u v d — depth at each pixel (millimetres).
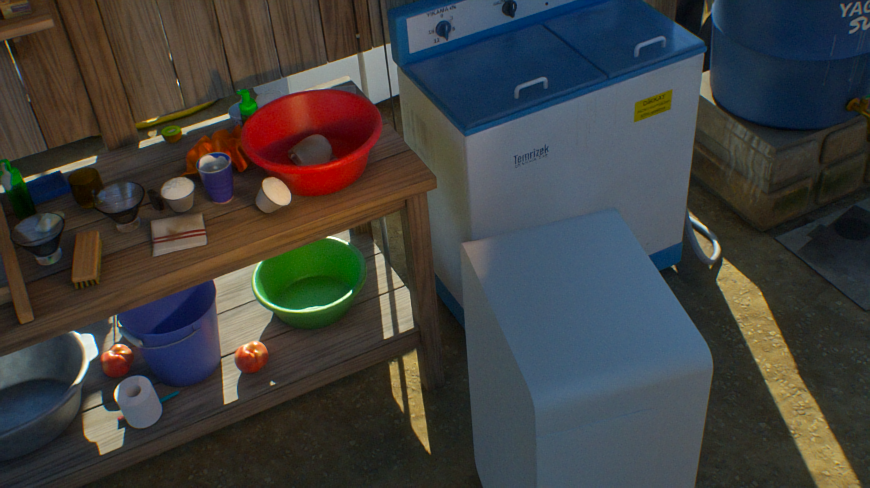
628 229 2291
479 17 2969
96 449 2685
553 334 2061
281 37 2854
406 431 3010
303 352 2896
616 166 3012
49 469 2647
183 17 2689
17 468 2658
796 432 2904
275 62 2891
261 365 2825
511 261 2239
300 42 2891
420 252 2760
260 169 2674
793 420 2937
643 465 2151
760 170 3418
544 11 3068
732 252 3496
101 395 2827
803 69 3214
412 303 2927
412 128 3046
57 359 2854
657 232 3282
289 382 2835
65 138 2734
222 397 2790
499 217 2910
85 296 2343
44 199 2631
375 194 2554
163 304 2891
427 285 2847
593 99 2812
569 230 2303
